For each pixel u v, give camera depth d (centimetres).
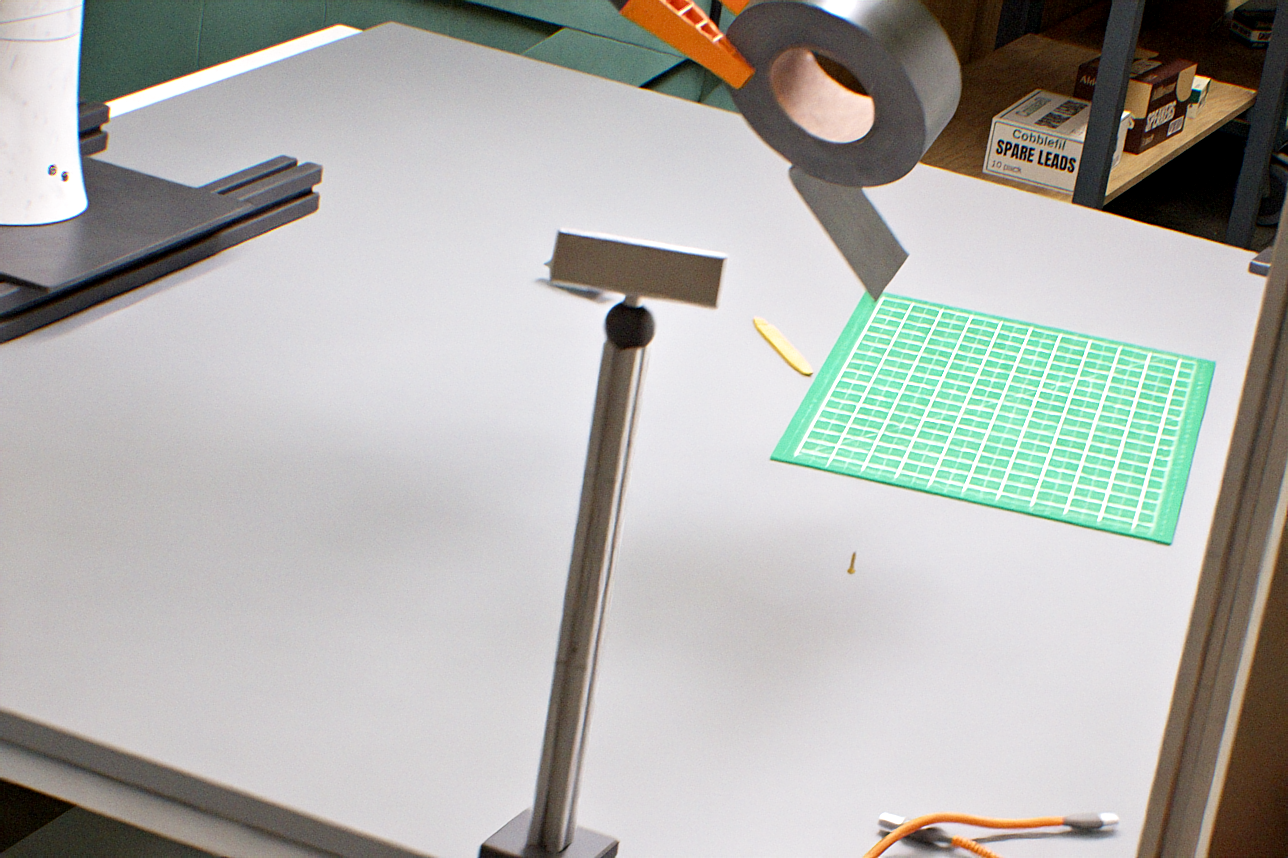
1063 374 299.1
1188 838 186.2
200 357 271.9
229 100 334.4
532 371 280.5
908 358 296.7
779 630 242.0
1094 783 227.7
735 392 283.4
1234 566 181.3
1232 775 186.1
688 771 220.1
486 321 289.5
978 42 670.1
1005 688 239.1
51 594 229.0
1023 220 339.2
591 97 354.6
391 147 328.8
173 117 326.8
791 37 239.8
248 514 245.8
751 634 240.6
